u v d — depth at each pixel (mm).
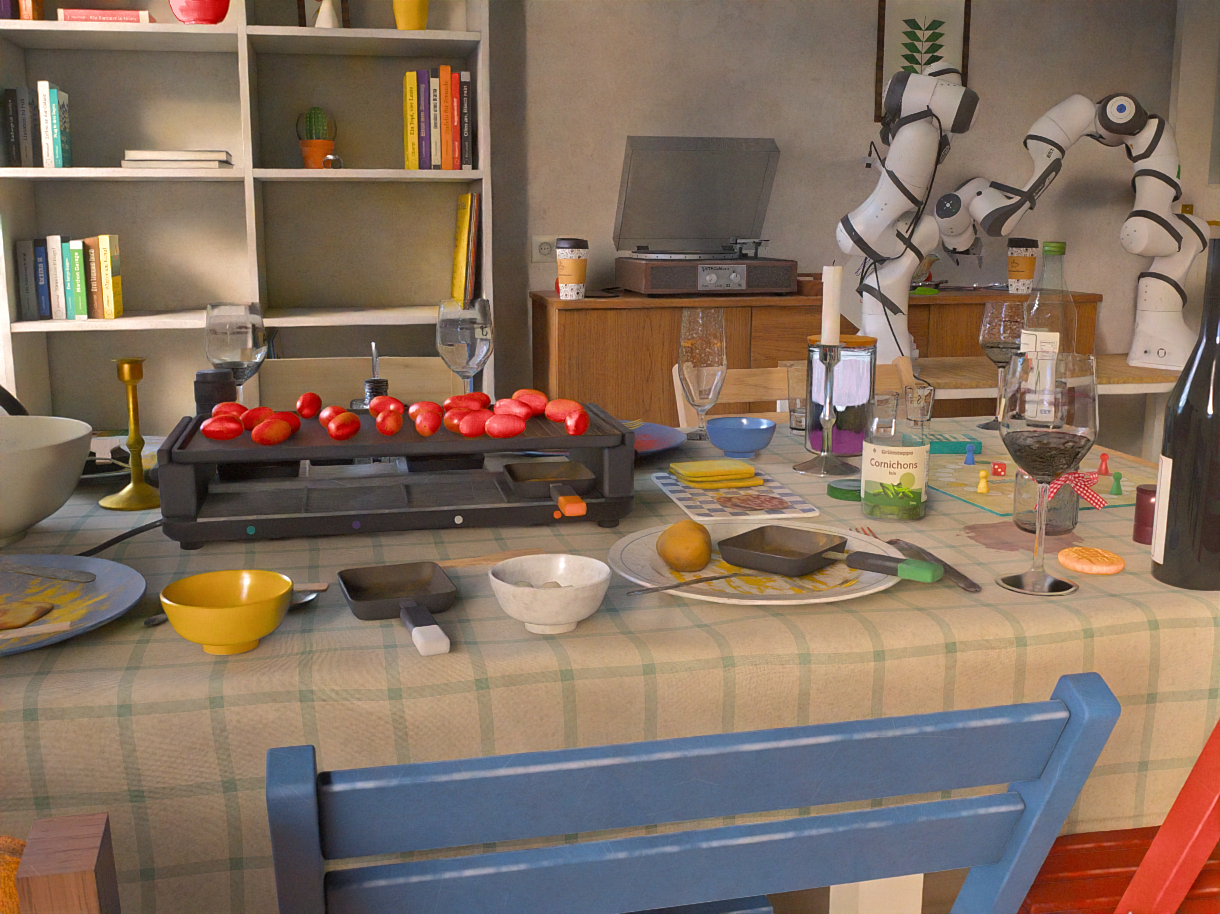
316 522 1156
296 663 846
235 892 843
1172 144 3059
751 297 3260
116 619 955
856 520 1273
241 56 2925
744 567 1063
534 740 870
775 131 3630
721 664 890
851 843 667
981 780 656
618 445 1224
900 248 2907
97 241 3014
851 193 3718
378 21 3312
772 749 601
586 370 3191
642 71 3512
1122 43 3821
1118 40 3816
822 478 1478
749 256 3581
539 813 594
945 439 1645
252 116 3041
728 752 595
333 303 3425
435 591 1017
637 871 641
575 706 870
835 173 3695
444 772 566
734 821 916
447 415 1238
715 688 891
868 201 2879
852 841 666
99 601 961
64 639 853
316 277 3402
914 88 2740
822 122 3657
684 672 883
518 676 858
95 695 801
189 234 3308
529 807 589
